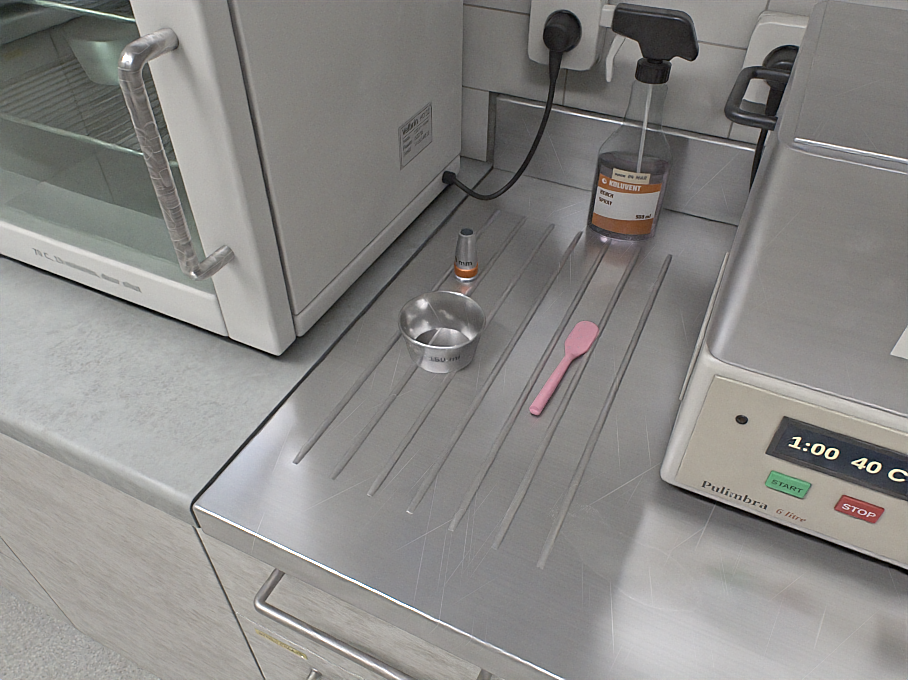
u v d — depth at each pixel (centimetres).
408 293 72.9
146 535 71.2
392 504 53.5
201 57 44.2
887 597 48.3
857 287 36.8
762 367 42.6
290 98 52.7
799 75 40.8
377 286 73.8
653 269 76.6
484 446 57.8
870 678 44.2
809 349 40.4
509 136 89.0
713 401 45.7
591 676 44.1
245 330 62.0
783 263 37.7
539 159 89.2
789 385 42.7
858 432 42.2
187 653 97.7
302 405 61.0
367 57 60.7
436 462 56.2
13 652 133.0
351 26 57.1
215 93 45.7
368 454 57.1
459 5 74.1
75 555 90.4
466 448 57.6
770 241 37.3
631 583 48.8
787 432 44.5
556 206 86.1
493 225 82.8
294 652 74.1
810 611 47.4
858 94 38.2
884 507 45.0
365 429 58.6
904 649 45.6
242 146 49.3
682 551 50.7
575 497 54.1
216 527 53.5
